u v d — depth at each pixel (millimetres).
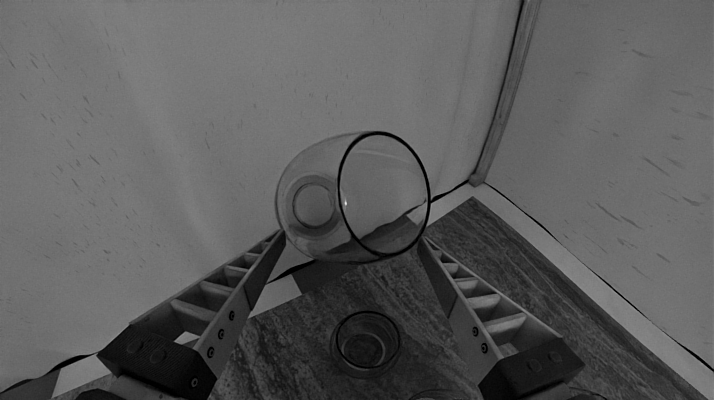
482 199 532
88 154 89
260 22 127
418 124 317
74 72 61
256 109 178
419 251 129
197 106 135
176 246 191
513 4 263
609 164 268
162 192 156
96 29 60
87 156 89
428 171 426
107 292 144
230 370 203
